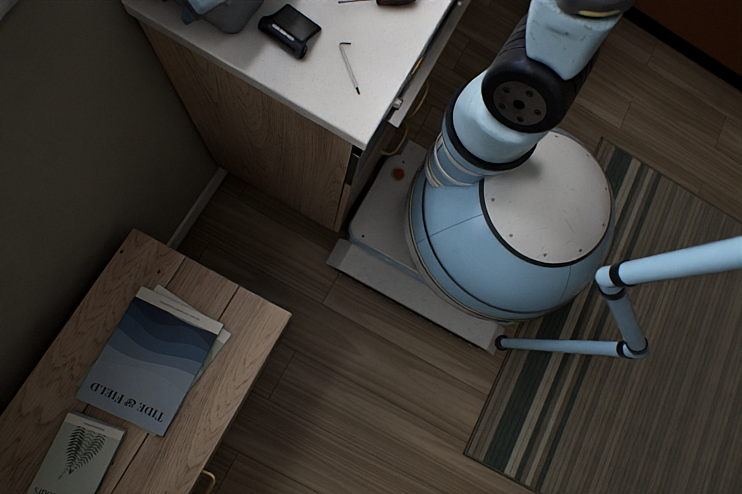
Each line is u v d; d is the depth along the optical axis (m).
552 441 1.572
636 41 1.954
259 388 1.436
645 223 1.795
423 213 0.997
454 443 1.515
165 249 1.021
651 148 1.869
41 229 0.821
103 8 0.690
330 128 0.736
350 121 0.726
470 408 1.545
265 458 1.403
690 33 1.866
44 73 0.651
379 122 0.736
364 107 0.735
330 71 0.735
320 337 1.497
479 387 1.564
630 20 1.961
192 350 0.983
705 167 1.902
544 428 1.575
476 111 0.692
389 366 1.521
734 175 1.922
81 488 0.895
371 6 0.770
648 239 1.785
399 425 1.493
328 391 1.472
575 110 1.835
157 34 0.763
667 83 1.944
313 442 1.436
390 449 1.475
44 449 0.913
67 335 0.956
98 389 0.938
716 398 1.715
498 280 0.929
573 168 0.897
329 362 1.488
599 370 1.650
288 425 1.432
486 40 1.817
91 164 0.857
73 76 0.704
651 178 1.838
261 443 1.409
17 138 0.667
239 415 1.412
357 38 0.754
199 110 1.012
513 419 1.561
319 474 1.423
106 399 0.938
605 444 1.605
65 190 0.827
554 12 0.490
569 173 0.889
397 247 1.379
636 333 0.718
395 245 1.379
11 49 0.585
